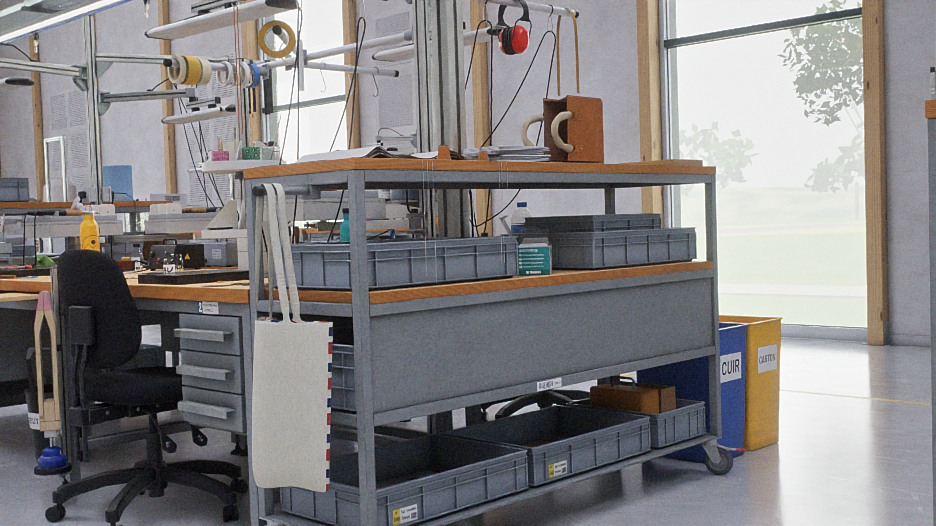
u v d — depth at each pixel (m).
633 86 8.485
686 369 3.950
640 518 3.252
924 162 6.926
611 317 3.319
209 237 4.255
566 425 3.761
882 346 7.065
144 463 3.569
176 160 13.371
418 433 3.805
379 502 2.678
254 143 4.274
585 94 8.824
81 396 3.257
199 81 3.973
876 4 6.994
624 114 8.561
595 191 8.806
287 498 2.916
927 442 4.162
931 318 1.645
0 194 5.085
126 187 5.719
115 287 3.190
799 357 6.673
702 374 3.903
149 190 13.878
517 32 3.842
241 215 4.266
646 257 3.514
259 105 12.126
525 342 3.028
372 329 2.618
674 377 3.990
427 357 2.753
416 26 3.593
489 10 9.524
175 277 3.274
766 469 3.814
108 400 3.281
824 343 7.324
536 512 3.357
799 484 3.591
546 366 3.095
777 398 4.227
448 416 3.513
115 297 3.197
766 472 3.771
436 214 4.002
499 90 9.492
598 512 3.333
